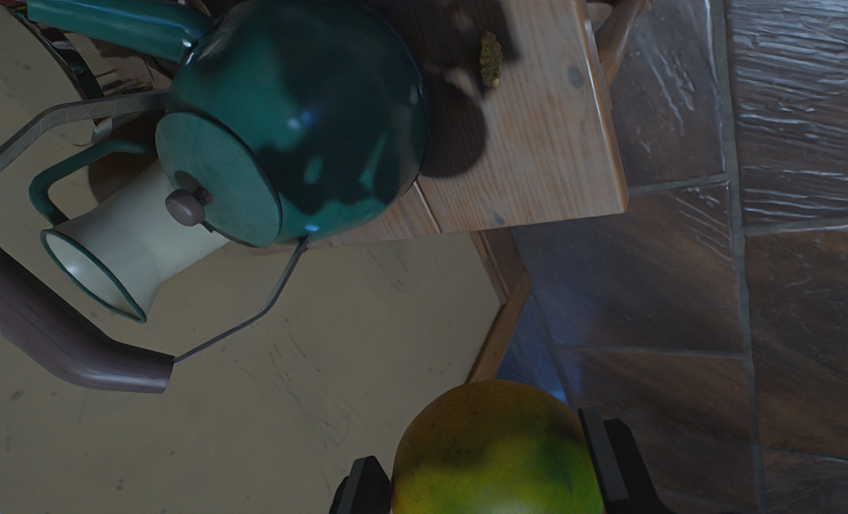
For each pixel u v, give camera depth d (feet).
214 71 0.825
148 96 0.872
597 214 1.118
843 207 2.981
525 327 5.188
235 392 2.030
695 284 3.841
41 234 1.210
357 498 0.489
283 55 0.837
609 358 4.879
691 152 3.195
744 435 4.691
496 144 1.121
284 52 0.840
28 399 1.453
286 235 0.977
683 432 5.098
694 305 3.977
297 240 1.016
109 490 1.616
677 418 4.997
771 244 3.344
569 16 0.872
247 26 0.864
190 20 0.943
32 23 0.928
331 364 2.499
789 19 2.520
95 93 1.018
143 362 0.709
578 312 4.663
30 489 1.443
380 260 2.889
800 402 4.116
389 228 1.504
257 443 2.102
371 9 0.986
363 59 0.897
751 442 4.713
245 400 2.067
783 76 2.691
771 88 2.754
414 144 1.041
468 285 3.772
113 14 0.865
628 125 3.270
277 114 0.818
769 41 2.619
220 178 0.847
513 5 0.905
